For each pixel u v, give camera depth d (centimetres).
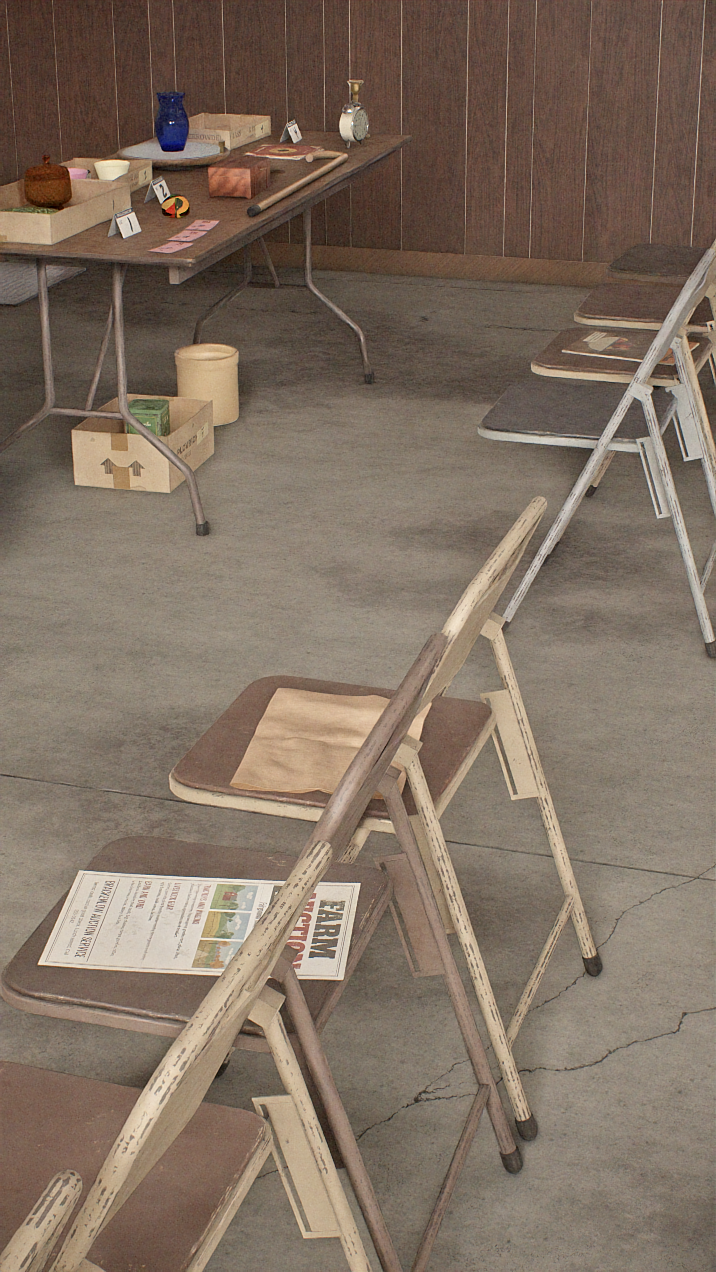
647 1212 253.6
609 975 305.2
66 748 379.3
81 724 389.1
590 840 344.7
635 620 436.4
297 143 587.2
